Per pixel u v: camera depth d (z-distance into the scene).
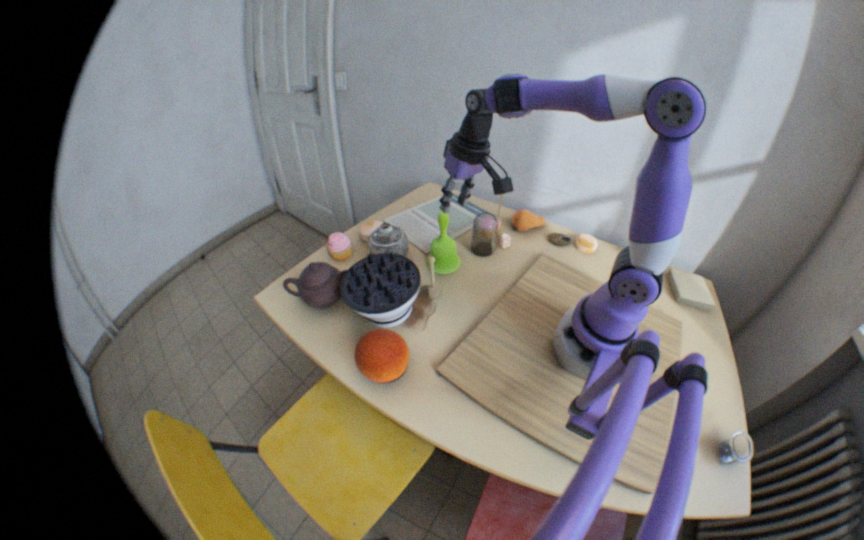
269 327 0.984
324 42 0.792
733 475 0.262
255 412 0.648
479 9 0.599
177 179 0.838
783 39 0.351
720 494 0.238
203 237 1.130
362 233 0.602
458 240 0.695
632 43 0.529
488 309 0.527
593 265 0.705
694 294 0.629
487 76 0.708
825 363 0.384
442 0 0.609
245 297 1.057
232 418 0.571
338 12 0.714
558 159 0.774
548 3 0.539
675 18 0.453
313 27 0.781
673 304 0.622
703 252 0.742
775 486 0.321
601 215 0.818
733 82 0.475
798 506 0.198
